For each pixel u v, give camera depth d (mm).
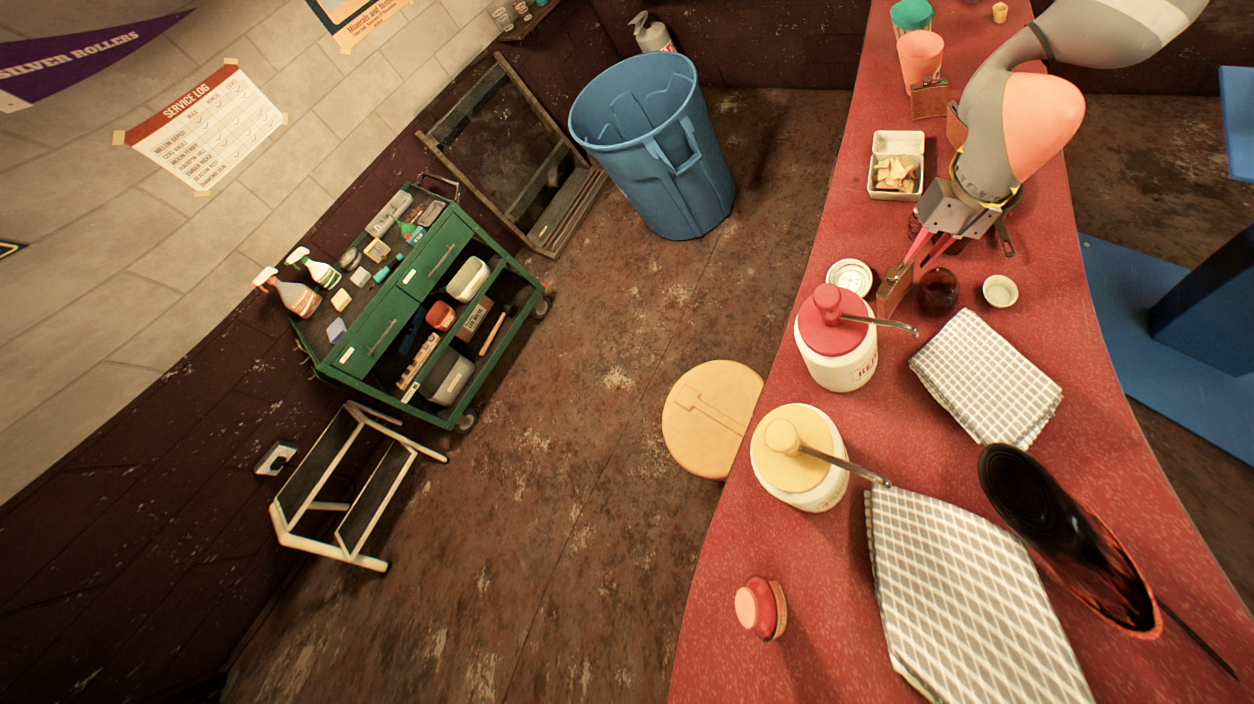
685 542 1172
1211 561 455
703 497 1257
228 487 1405
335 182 1774
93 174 1168
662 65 2216
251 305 1465
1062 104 459
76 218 1149
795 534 555
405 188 1972
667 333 1830
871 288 820
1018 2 1223
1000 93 526
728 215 2208
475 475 1569
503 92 2518
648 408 1589
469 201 2327
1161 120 1517
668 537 1198
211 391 1362
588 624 1116
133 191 1226
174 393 1298
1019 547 449
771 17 2457
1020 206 787
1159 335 1070
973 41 1196
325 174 1740
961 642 424
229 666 1447
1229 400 1002
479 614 1226
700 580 555
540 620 1161
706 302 1879
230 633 1458
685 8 2720
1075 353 576
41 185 1111
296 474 1452
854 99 1242
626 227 2412
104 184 1183
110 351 1203
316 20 1719
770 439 464
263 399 1474
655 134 1730
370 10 1911
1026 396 528
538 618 1165
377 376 1621
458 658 1184
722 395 1202
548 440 1607
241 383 1425
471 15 2349
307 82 1691
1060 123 460
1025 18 1161
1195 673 429
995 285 699
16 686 1207
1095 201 1412
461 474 1590
